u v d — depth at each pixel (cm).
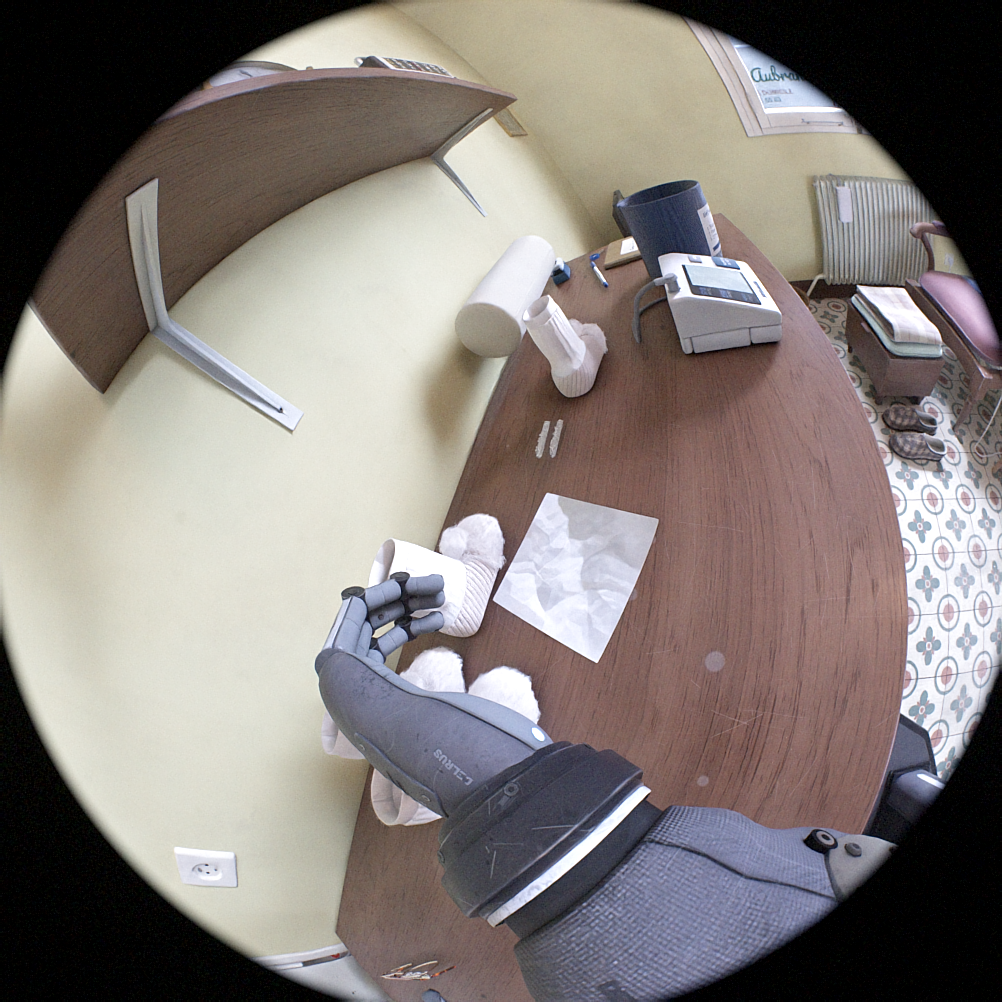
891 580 8.2
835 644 9.7
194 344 14.4
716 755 11.2
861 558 10.2
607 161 74.9
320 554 26.1
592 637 20.1
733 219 76.1
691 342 24.1
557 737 17.7
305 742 21.6
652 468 23.3
